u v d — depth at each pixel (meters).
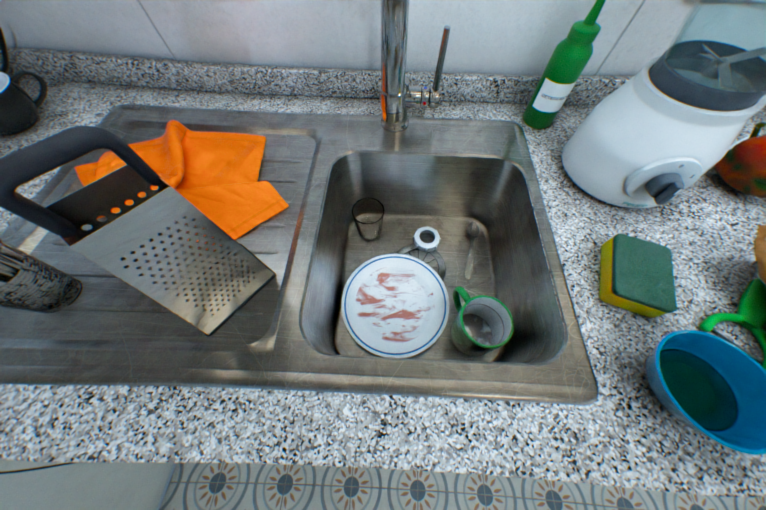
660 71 0.355
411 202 0.614
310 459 0.290
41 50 0.555
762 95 0.326
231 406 0.312
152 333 0.354
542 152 0.514
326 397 0.317
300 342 0.344
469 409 0.313
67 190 0.454
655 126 0.362
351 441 0.297
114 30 0.524
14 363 0.332
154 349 0.339
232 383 0.320
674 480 0.288
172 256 0.262
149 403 0.314
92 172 0.472
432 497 0.966
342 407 0.312
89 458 0.291
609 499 0.976
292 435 0.299
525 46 0.510
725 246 0.420
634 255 0.375
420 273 0.563
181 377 0.322
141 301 0.374
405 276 0.569
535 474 0.287
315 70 0.547
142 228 0.231
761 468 0.294
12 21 0.522
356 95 0.582
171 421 0.305
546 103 0.501
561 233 0.428
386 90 0.271
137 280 0.249
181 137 0.509
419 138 0.525
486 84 0.551
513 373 0.329
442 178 0.553
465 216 0.644
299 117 0.550
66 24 0.522
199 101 0.575
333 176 0.504
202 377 0.322
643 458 0.296
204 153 0.502
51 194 0.450
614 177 0.414
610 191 0.429
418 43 0.511
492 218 0.601
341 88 0.570
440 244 0.613
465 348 0.469
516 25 0.484
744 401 0.304
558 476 0.286
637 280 0.357
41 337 0.351
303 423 0.305
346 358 0.335
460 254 0.601
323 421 0.306
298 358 0.335
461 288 0.479
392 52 0.242
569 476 0.287
